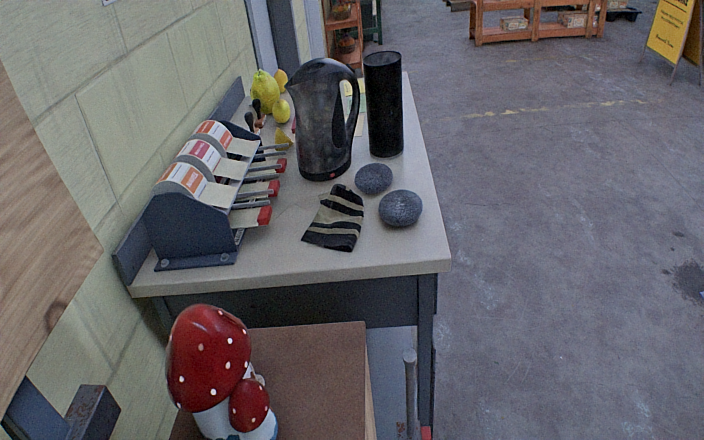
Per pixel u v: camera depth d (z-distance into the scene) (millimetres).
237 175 834
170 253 785
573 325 1610
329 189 905
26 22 524
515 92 3475
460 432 1373
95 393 434
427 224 754
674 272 1698
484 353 1593
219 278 733
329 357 502
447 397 1481
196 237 760
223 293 785
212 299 795
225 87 1370
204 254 781
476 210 2296
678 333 1463
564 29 4446
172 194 711
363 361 490
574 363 1481
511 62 4076
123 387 740
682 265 1717
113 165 752
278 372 497
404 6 7021
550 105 3188
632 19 4842
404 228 756
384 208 768
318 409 451
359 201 817
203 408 379
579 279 1787
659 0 3334
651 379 1355
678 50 3096
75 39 644
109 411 444
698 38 3004
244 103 1449
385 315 793
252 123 1156
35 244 381
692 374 1317
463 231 2176
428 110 3444
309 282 724
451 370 1562
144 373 815
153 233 761
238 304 798
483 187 2457
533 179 2439
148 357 835
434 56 4560
